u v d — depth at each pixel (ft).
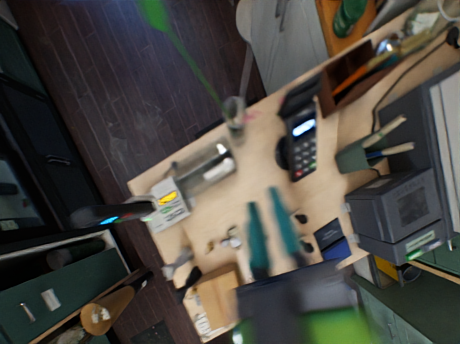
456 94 0.817
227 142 1.238
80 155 4.037
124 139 4.013
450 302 2.963
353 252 1.398
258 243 0.373
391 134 1.177
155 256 4.469
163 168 1.252
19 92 3.192
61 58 3.724
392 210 0.957
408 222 0.967
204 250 1.357
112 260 3.847
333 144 1.263
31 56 3.702
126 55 3.753
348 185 1.312
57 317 2.592
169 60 3.792
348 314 0.182
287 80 2.546
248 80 3.901
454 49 1.189
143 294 4.623
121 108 3.911
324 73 1.052
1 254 2.312
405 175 1.019
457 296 2.988
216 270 1.349
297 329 0.170
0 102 2.846
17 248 2.429
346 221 1.356
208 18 3.693
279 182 1.293
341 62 1.091
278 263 1.393
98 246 3.835
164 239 1.334
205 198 1.295
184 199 1.236
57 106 3.865
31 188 2.857
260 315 0.200
